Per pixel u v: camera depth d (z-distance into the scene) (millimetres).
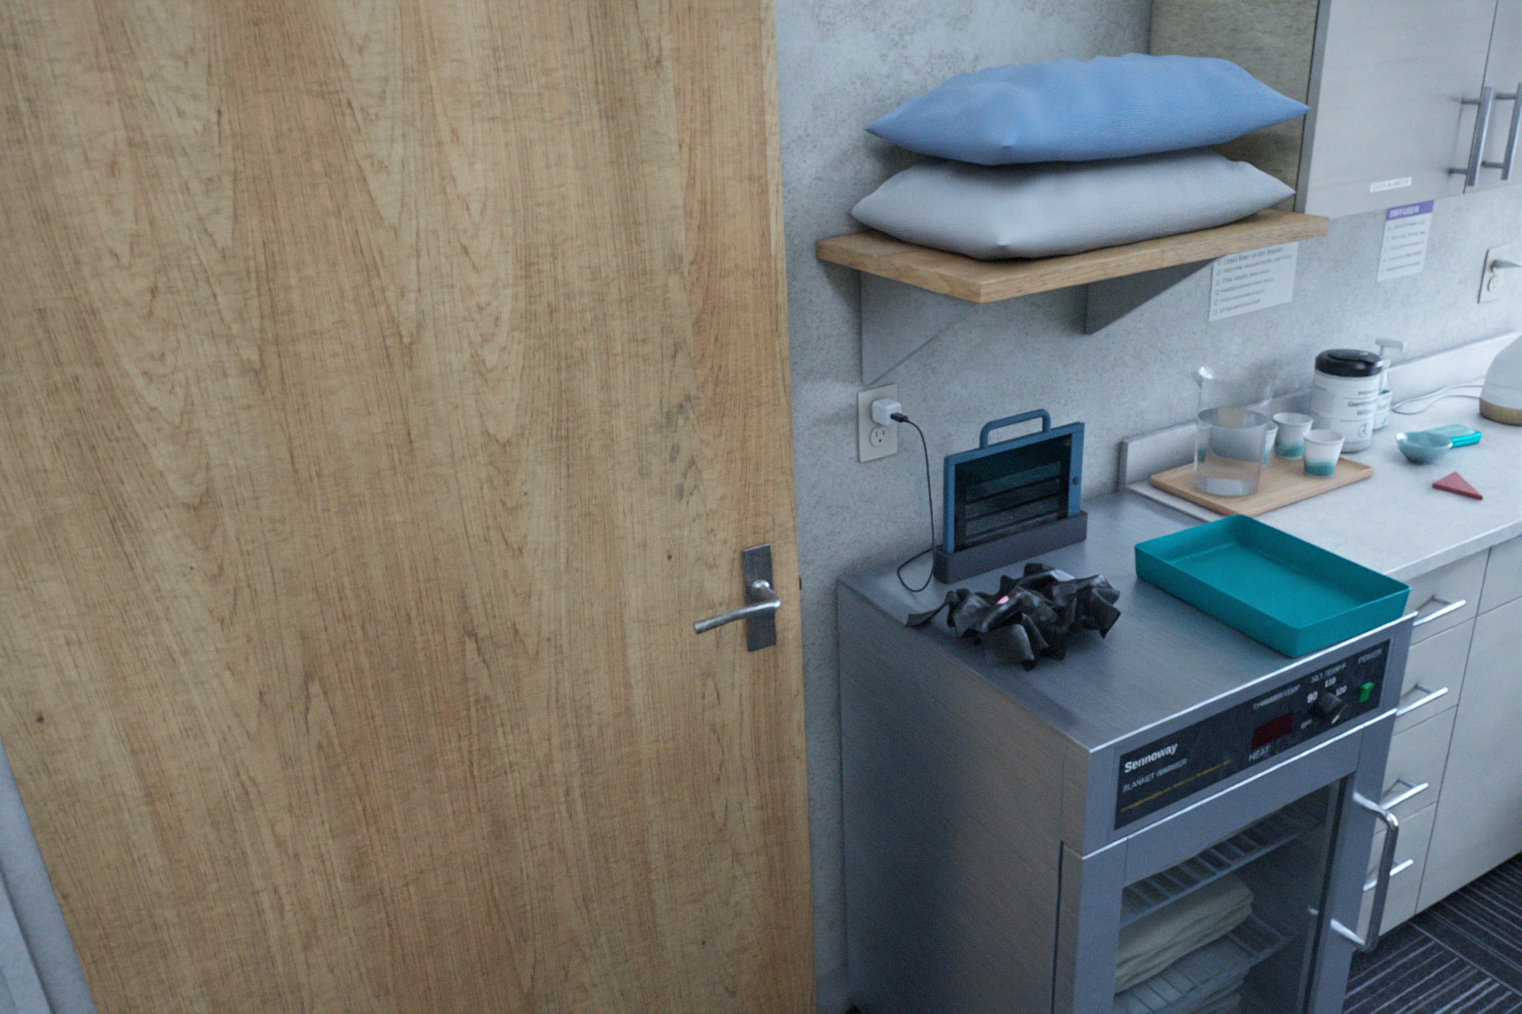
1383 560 1781
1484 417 2320
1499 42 1753
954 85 1543
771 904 1761
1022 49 1720
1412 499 1980
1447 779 2103
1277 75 1649
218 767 1306
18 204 1055
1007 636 1543
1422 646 1913
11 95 1027
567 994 1638
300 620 1295
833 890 2088
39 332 1094
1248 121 1519
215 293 1151
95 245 1092
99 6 1035
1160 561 1711
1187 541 1806
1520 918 2327
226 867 1348
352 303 1212
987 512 1788
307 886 1403
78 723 1223
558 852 1553
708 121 1323
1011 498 1803
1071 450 1832
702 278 1382
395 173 1191
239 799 1329
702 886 1687
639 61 1266
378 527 1301
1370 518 1920
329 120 1147
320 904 1418
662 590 1496
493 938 1550
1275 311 2176
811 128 1594
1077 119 1398
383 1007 1507
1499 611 2001
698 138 1324
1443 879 2223
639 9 1248
